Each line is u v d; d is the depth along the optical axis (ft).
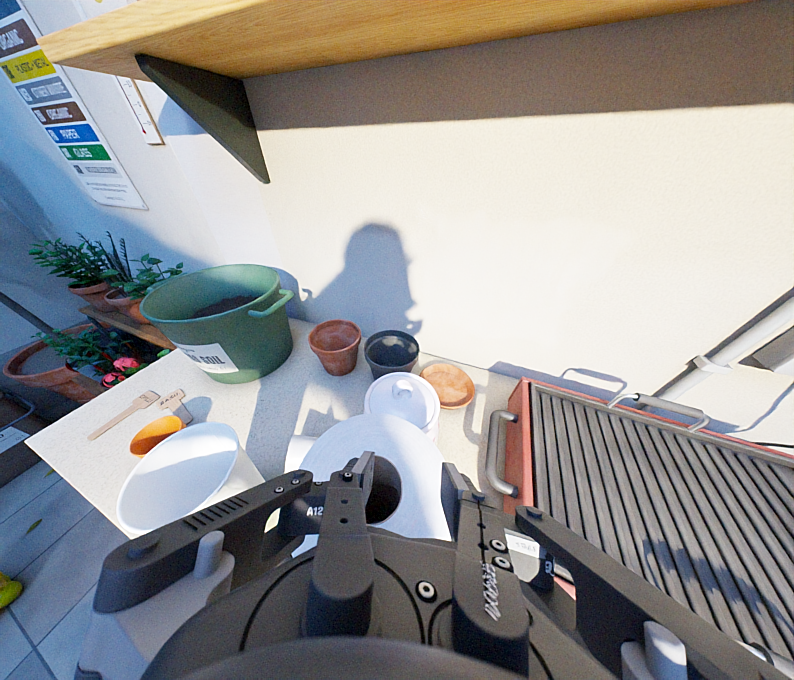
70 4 1.432
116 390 1.711
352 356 1.692
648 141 0.884
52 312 4.578
